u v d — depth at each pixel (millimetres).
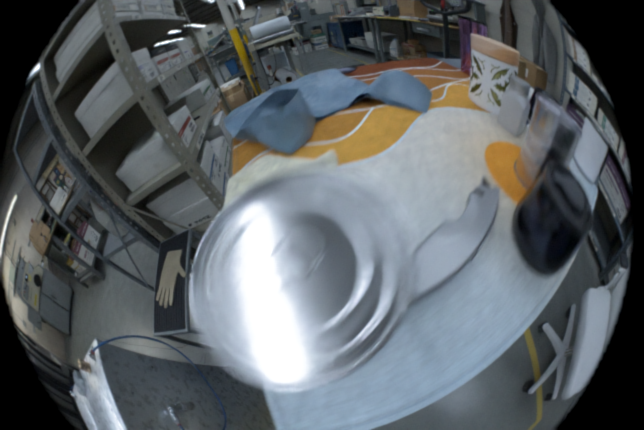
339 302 60
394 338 135
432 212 187
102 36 161
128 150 680
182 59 706
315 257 69
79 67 179
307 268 68
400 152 242
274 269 70
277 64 2834
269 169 271
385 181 221
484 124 243
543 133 108
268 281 68
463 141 231
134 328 1081
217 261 78
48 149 249
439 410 529
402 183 215
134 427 103
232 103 2096
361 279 62
